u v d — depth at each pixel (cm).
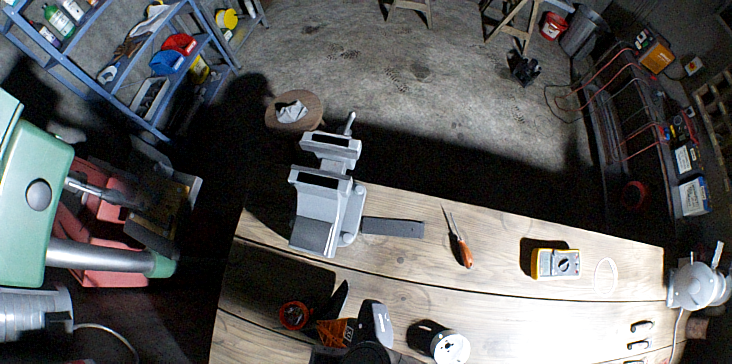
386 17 207.1
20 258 14.0
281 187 60.1
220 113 175.9
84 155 89.7
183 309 81.6
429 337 48.8
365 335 24.5
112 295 57.5
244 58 195.1
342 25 203.9
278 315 50.7
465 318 49.7
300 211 48.5
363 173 156.9
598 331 44.9
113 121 108.0
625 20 123.2
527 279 51.6
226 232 144.6
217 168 160.7
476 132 165.2
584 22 152.9
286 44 197.8
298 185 44.3
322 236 46.7
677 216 66.1
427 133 165.1
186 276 107.3
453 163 158.0
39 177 18.8
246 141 166.5
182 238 58.7
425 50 191.1
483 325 48.9
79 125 81.5
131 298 64.8
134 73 113.7
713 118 49.2
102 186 57.6
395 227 56.1
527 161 158.0
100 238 54.5
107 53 85.9
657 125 83.1
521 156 159.2
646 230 112.8
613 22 141.3
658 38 78.9
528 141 163.0
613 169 136.2
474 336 48.2
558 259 49.1
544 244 54.0
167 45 127.8
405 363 14.6
